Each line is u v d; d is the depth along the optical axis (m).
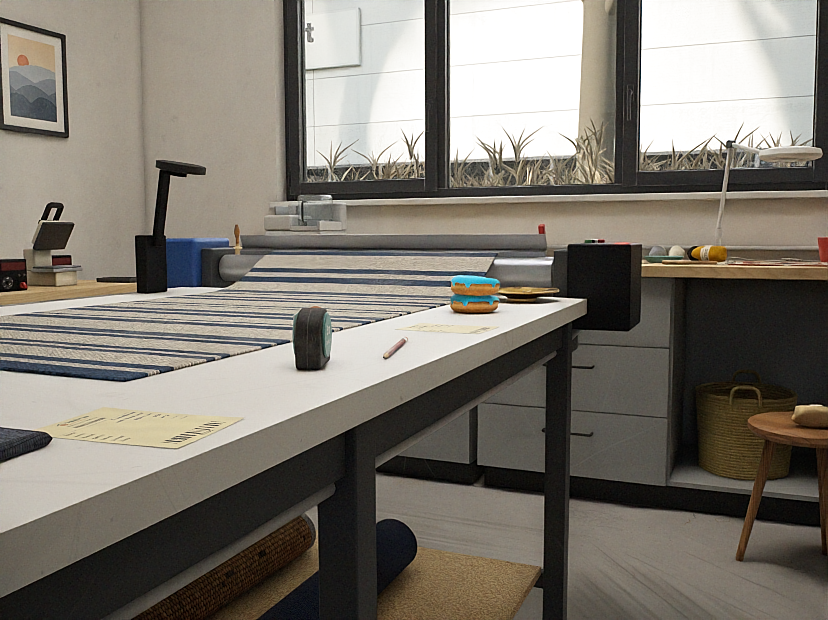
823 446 2.179
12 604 0.468
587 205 3.466
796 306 3.135
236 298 1.871
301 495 0.774
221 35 4.140
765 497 2.772
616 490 2.981
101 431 0.632
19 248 3.683
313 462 0.793
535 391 3.006
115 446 0.588
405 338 1.136
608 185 3.505
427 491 3.121
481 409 3.100
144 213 4.441
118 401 0.747
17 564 0.426
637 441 2.870
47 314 1.515
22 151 3.677
